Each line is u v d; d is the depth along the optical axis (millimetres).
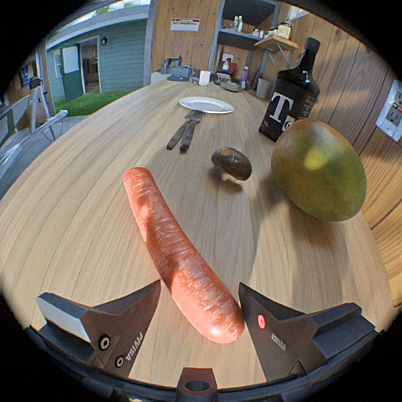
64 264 103
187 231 156
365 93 195
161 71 764
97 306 53
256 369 72
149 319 78
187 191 193
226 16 1027
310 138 139
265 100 763
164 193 185
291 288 126
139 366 65
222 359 79
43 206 136
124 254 128
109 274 112
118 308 57
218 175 223
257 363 76
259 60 1102
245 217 179
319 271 140
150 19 1153
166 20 1230
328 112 352
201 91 622
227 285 125
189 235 154
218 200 191
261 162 268
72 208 146
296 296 120
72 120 2282
